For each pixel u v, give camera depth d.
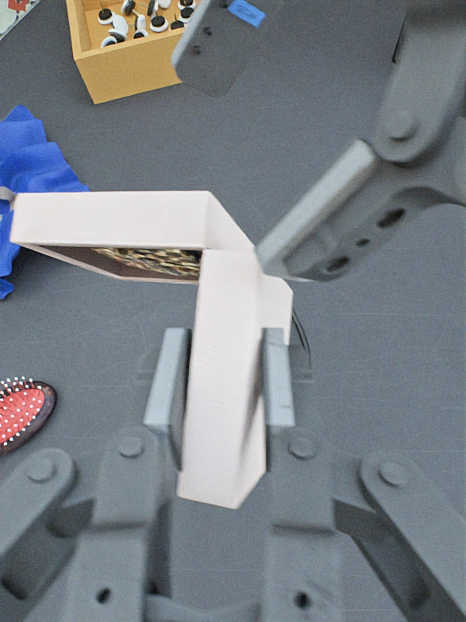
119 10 0.683
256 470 0.131
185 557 0.391
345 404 0.432
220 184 0.548
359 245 0.093
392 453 0.088
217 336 0.114
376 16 0.649
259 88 0.608
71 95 0.633
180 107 0.606
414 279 0.478
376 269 0.486
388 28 0.636
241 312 0.112
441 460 0.405
